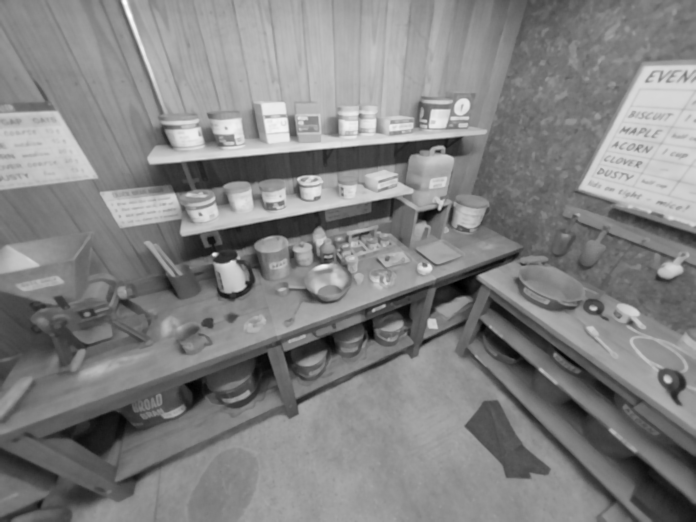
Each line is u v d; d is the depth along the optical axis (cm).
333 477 140.9
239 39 102.3
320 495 134.7
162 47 93.7
